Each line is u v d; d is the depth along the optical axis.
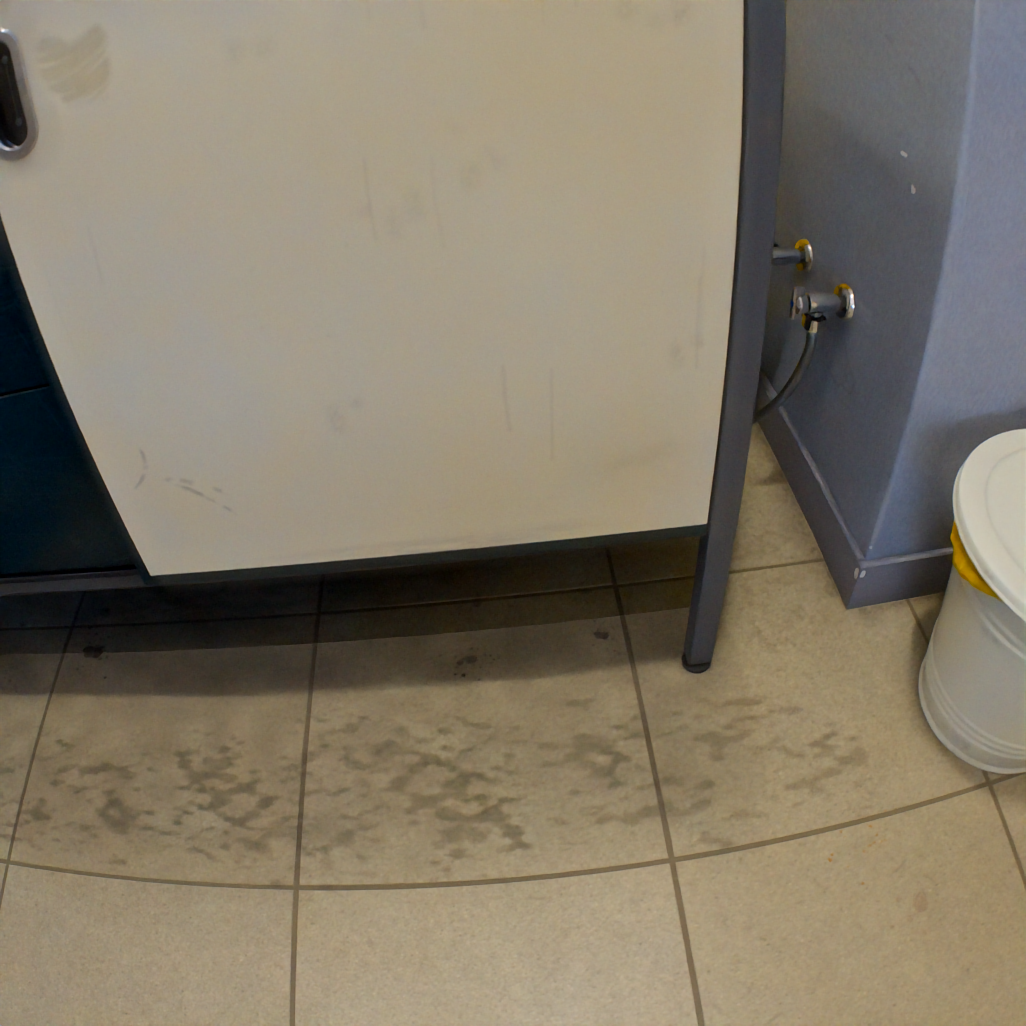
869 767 0.816
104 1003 0.629
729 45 0.479
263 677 0.983
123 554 0.787
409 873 0.772
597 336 0.636
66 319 0.577
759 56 0.481
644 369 0.660
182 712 0.942
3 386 0.634
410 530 0.761
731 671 0.945
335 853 0.792
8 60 0.434
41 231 0.522
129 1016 0.621
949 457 0.849
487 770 0.868
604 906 0.730
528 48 0.478
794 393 1.161
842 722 0.868
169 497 0.712
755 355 0.652
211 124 0.490
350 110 0.498
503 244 0.577
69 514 0.744
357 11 0.449
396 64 0.478
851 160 0.835
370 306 0.603
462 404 0.671
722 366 0.663
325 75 0.478
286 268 0.574
